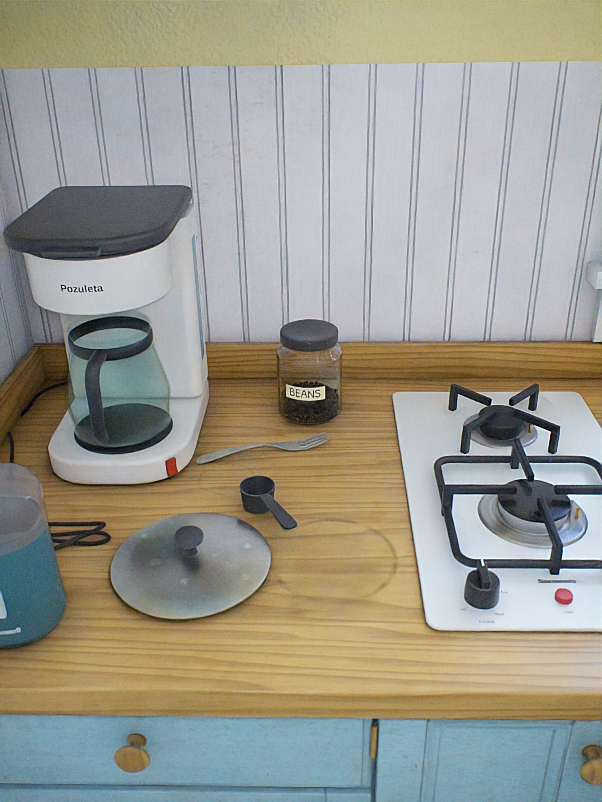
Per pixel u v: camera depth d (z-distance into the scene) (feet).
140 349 3.200
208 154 3.688
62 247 2.793
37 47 3.485
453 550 2.821
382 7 3.375
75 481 3.307
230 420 3.803
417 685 2.378
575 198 3.743
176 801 2.846
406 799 2.808
